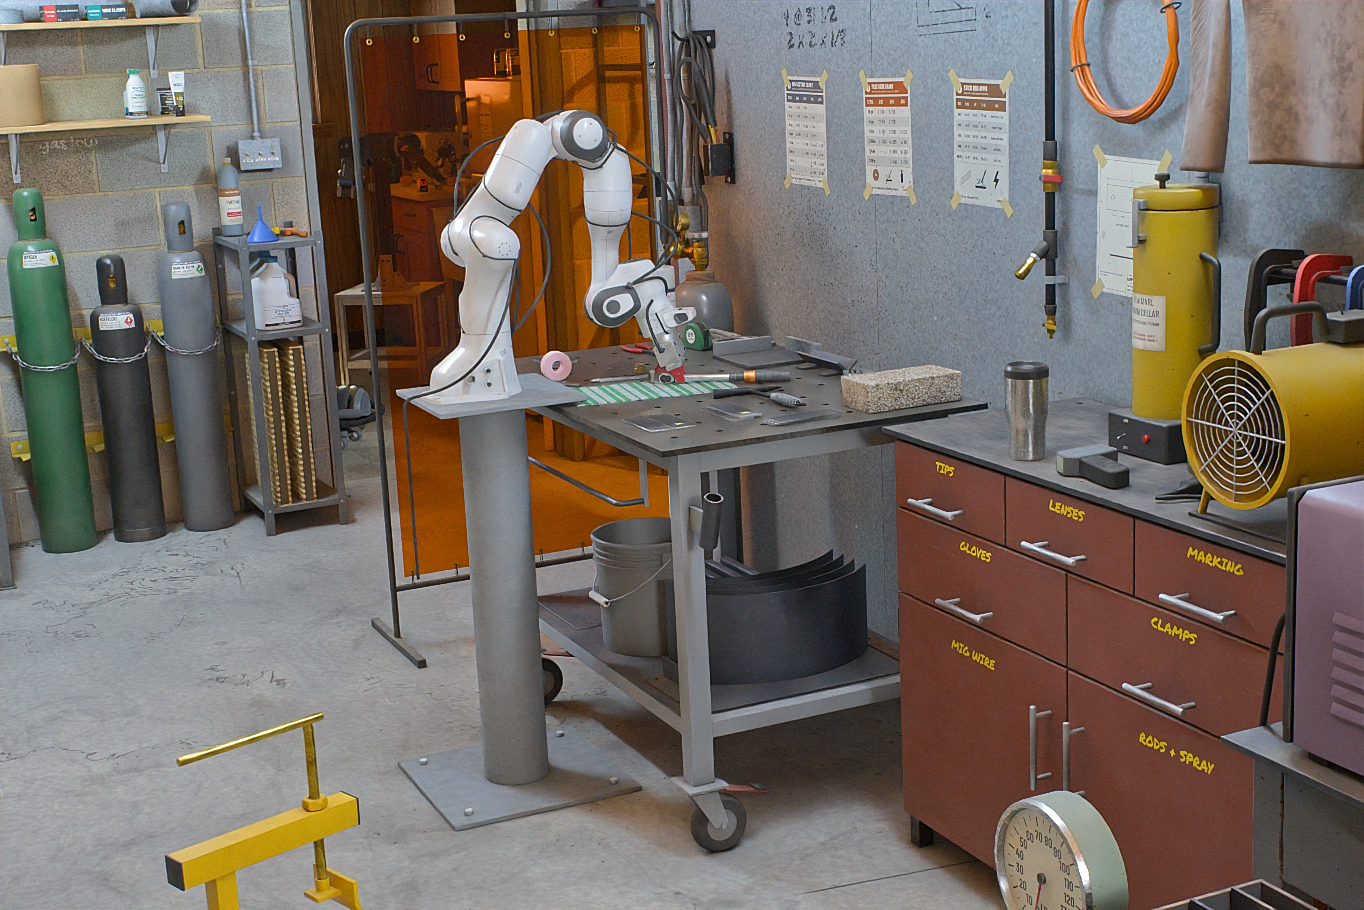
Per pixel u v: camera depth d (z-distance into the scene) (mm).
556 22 7452
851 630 4341
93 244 6875
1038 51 4099
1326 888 2147
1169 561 3165
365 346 10878
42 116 6518
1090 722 3427
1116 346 3994
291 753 4796
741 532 5570
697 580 3953
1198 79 3417
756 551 5663
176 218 6786
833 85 4894
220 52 6942
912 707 3991
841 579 4289
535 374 4565
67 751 4887
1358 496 2050
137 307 6807
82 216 6842
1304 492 2090
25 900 4048
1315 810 2146
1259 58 3271
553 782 4499
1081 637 3417
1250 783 3058
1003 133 4253
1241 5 3529
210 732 4969
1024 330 4282
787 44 5081
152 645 5708
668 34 5694
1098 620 3364
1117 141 3901
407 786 4551
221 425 6972
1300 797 2165
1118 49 3860
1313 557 2072
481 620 4427
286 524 7041
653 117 7700
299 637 5714
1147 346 3506
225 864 3393
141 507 6871
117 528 6904
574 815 4337
